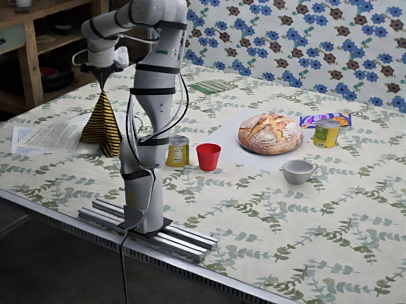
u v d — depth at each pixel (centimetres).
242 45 265.8
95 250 274.0
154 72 149.1
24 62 333.0
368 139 225.2
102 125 213.9
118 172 203.7
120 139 216.6
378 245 171.5
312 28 244.1
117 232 175.9
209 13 265.0
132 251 170.7
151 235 169.7
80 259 268.4
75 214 183.1
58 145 217.5
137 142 154.9
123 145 154.9
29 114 239.8
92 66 192.0
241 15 257.4
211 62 279.5
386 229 178.0
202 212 184.9
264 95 256.9
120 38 382.1
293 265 164.1
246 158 212.4
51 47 352.6
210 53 276.9
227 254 167.9
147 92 150.1
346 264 164.4
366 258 166.5
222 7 259.9
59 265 264.6
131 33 375.3
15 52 345.8
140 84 150.7
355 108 247.6
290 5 243.2
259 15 253.0
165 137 154.9
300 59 255.1
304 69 256.8
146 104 151.5
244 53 267.7
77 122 230.6
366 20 230.3
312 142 222.7
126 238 167.8
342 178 201.9
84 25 172.3
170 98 153.2
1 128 229.6
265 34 256.8
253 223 180.3
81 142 215.9
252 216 183.3
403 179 201.7
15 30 312.4
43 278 257.0
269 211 185.6
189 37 277.8
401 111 244.4
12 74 369.7
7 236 253.9
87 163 208.4
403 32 225.3
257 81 269.4
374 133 229.3
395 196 192.9
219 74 275.6
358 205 188.6
